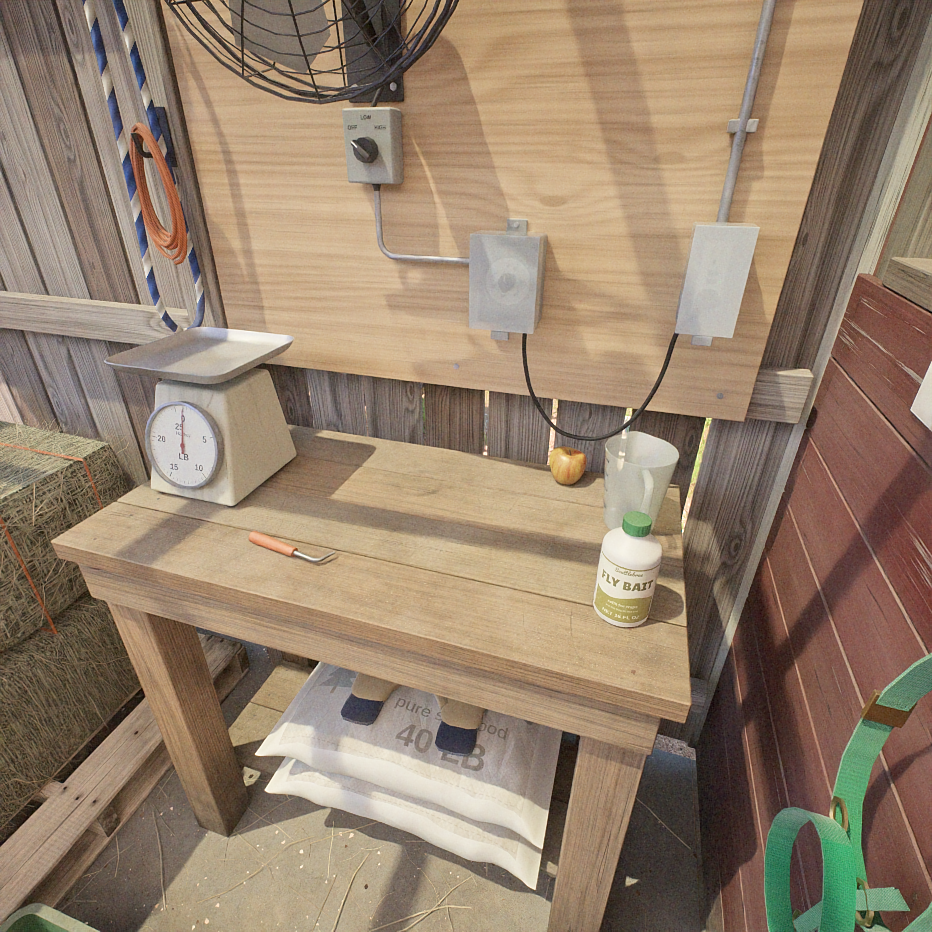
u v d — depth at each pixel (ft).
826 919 1.550
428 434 4.217
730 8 2.386
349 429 4.431
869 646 2.183
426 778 3.511
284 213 3.454
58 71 3.780
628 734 2.316
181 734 3.763
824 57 2.367
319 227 3.425
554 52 2.648
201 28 3.098
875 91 2.567
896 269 2.469
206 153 3.431
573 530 3.063
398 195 3.186
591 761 2.568
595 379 3.329
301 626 2.674
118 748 4.597
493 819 3.408
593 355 3.265
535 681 2.294
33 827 4.058
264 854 4.257
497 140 2.897
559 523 3.121
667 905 3.983
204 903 3.979
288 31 2.480
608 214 2.896
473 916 3.917
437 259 3.193
